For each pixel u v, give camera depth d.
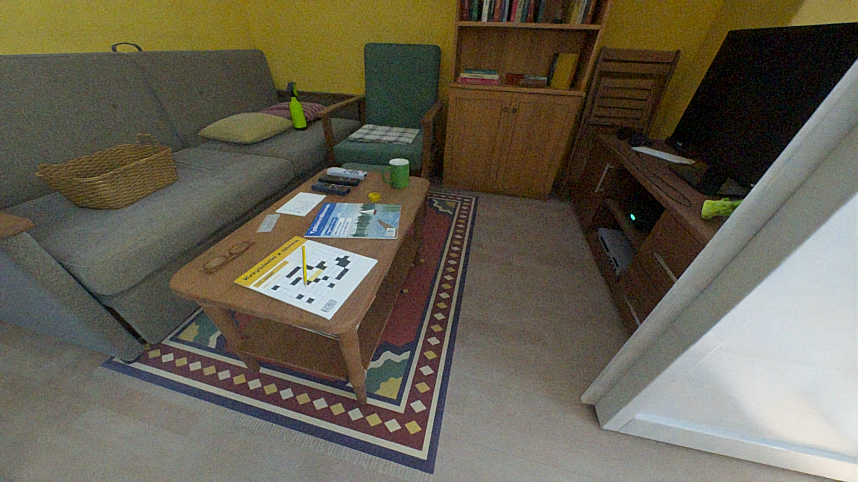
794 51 0.820
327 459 0.745
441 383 0.917
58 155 1.090
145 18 1.465
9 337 1.006
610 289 1.264
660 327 0.624
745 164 0.920
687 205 0.920
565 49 1.706
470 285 1.302
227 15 1.897
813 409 0.612
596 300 1.248
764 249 0.443
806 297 0.460
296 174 1.515
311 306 0.587
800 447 0.698
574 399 0.893
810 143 0.376
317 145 1.645
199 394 0.865
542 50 1.736
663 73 1.609
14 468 0.704
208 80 1.633
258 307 0.585
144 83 1.355
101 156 1.025
